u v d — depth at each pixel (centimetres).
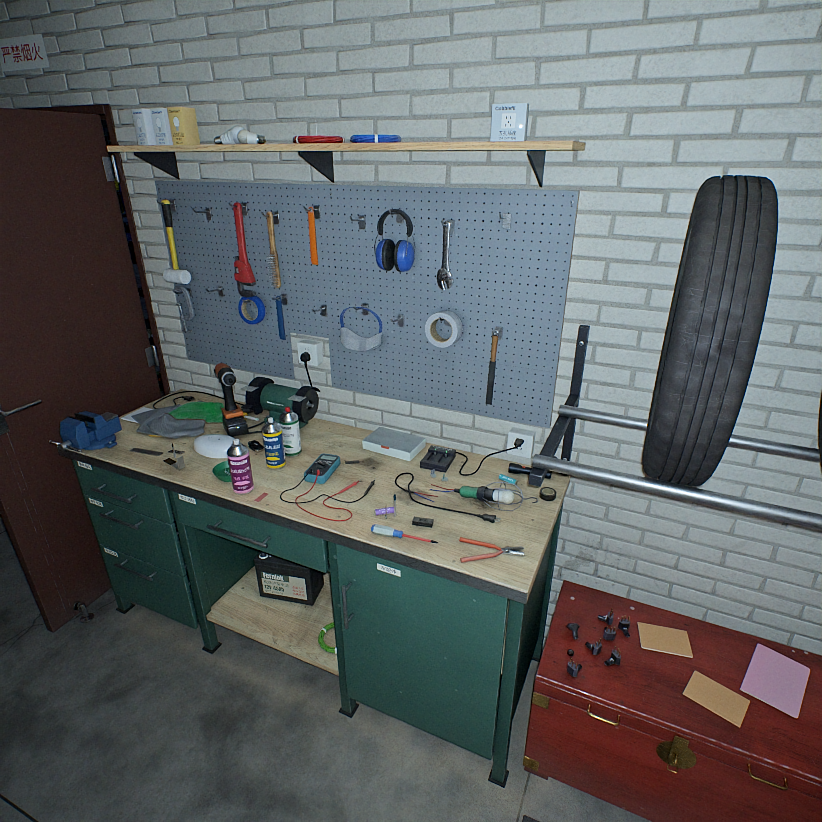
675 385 94.9
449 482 180.2
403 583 154.7
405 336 190.5
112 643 225.5
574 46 138.6
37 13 205.8
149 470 187.1
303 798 171.1
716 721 145.8
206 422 219.8
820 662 162.8
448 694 165.6
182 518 189.2
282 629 207.3
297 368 220.5
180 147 177.7
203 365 243.1
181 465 187.8
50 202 198.5
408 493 174.3
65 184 202.5
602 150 145.0
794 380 147.1
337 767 179.7
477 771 178.6
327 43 164.5
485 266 168.5
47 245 200.1
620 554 191.3
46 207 197.5
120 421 221.6
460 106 155.7
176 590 210.5
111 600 247.3
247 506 168.9
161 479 182.9
